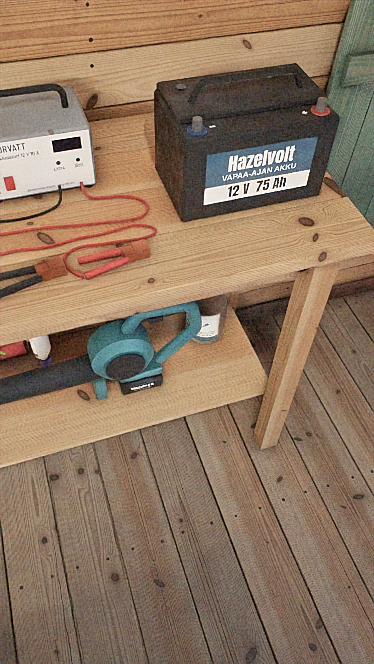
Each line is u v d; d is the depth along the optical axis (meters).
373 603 1.374
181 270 0.900
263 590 1.385
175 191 0.964
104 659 1.280
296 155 0.936
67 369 1.317
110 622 1.329
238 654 1.295
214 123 0.880
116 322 1.299
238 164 0.910
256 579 1.401
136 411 1.414
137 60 1.120
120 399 1.435
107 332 1.285
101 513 1.496
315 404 1.733
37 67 1.067
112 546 1.442
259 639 1.315
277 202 1.008
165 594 1.372
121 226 0.965
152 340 1.561
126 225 0.967
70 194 1.017
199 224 0.974
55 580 1.385
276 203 1.009
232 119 0.889
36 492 1.527
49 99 0.979
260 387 1.471
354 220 0.993
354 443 1.651
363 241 0.958
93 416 1.401
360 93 1.301
